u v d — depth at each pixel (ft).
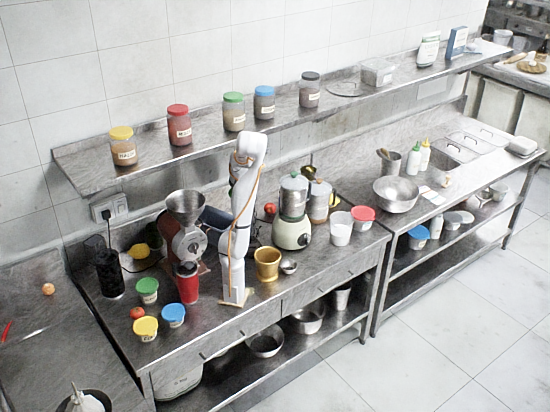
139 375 6.253
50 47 5.971
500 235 11.996
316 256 7.996
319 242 8.277
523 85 14.550
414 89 10.830
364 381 9.401
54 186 6.838
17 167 6.408
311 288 7.854
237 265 6.739
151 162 6.581
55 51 6.026
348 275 8.372
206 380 8.196
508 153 10.863
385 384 9.361
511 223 12.140
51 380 6.057
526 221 13.577
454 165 10.563
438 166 10.882
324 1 8.174
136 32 6.519
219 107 7.840
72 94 6.394
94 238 7.241
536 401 9.155
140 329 6.460
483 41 11.062
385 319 10.653
